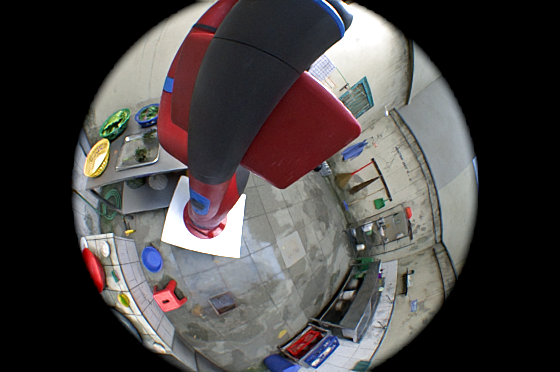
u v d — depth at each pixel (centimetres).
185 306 50.7
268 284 110.3
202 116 6.6
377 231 205.1
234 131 8.3
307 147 12.7
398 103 105.5
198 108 6.1
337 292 156.1
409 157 128.2
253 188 158.1
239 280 97.1
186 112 11.2
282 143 13.1
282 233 153.2
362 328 50.4
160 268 53.1
